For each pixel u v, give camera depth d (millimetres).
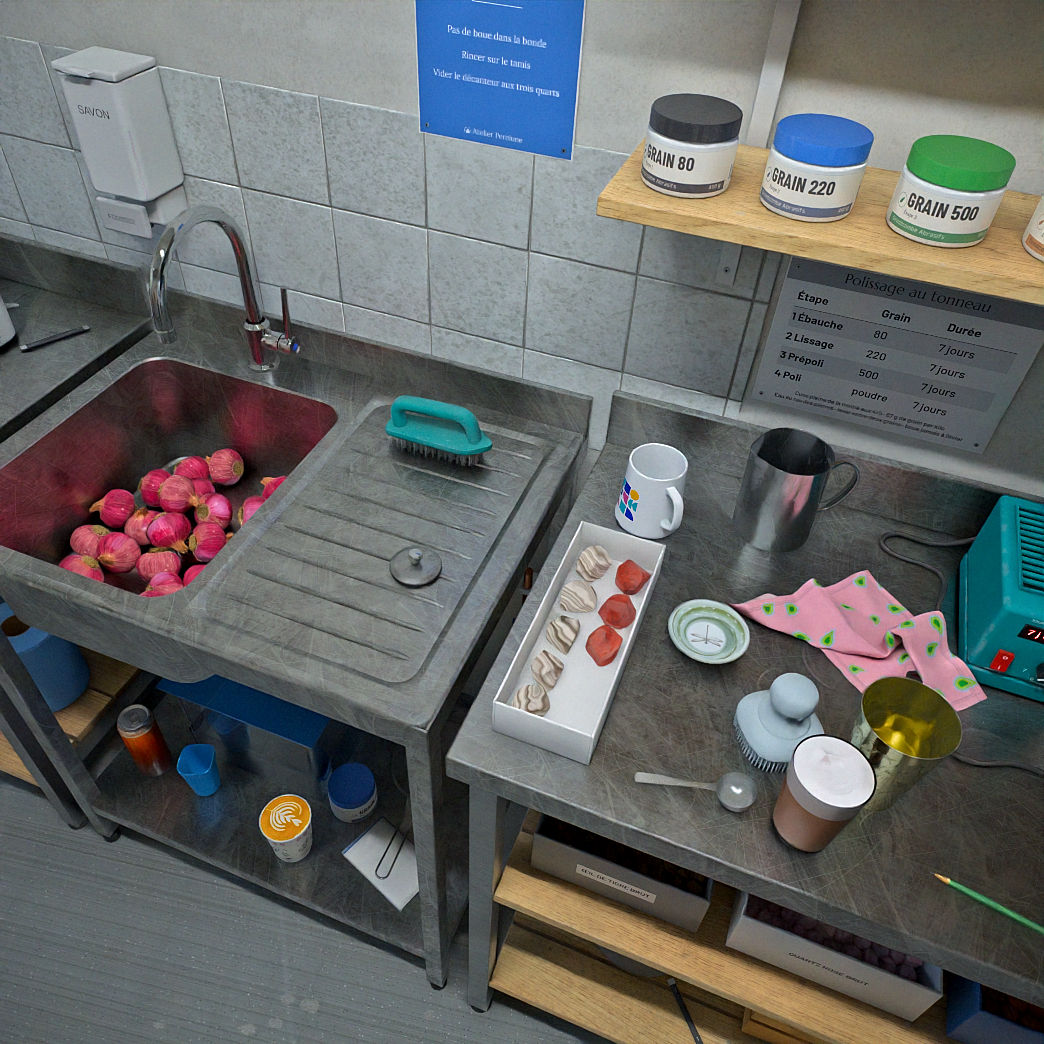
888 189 880
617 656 1004
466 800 1665
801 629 1034
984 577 1010
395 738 962
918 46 855
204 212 1162
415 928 1490
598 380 1251
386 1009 1542
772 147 814
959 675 987
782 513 1096
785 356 1116
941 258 773
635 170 891
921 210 775
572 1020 1392
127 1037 1496
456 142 1095
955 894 822
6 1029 1499
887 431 1137
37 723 1429
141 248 1420
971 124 880
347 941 1622
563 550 1132
